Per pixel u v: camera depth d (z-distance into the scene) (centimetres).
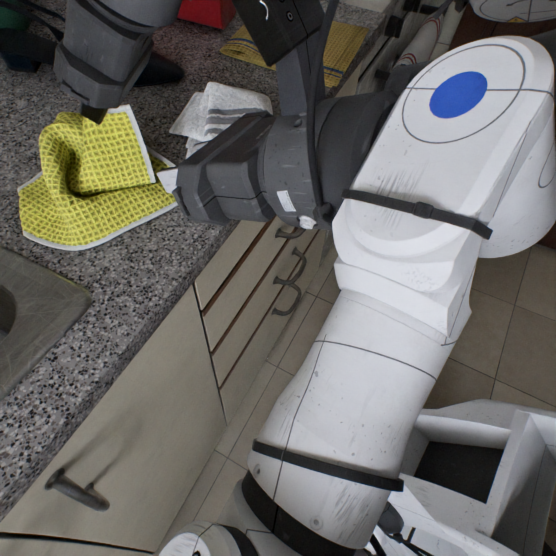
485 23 121.1
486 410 50.7
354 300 22.2
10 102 62.6
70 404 39.2
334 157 25.2
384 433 20.6
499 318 147.3
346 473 19.7
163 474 80.7
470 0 33.7
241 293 77.3
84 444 48.7
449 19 125.3
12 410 38.9
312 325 144.4
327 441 20.2
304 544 20.1
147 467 71.0
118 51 36.6
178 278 46.8
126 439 58.4
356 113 25.0
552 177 23.4
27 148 57.7
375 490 20.5
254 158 30.2
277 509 20.6
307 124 23.2
